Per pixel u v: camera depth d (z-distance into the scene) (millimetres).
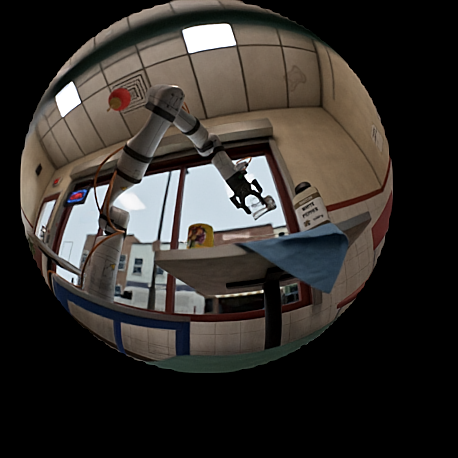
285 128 1923
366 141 1225
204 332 792
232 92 2159
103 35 1191
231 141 1890
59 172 2907
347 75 1031
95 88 1944
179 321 326
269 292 495
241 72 1933
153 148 492
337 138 1619
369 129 1076
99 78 1834
